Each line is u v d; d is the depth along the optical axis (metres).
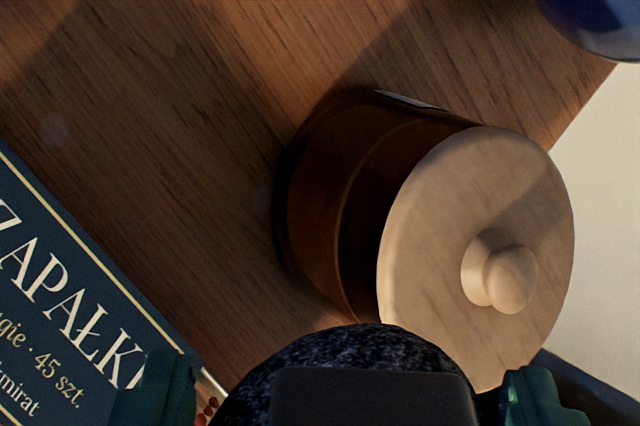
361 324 0.298
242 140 0.488
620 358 1.248
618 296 1.145
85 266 0.442
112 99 0.459
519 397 0.276
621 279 1.113
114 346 0.453
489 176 0.431
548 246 0.450
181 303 0.488
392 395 0.193
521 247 0.423
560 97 0.561
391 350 0.288
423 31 0.519
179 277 0.486
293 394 0.191
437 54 0.525
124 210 0.469
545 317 0.455
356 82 0.508
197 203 0.484
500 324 0.445
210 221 0.488
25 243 0.430
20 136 0.445
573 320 1.283
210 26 0.473
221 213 0.489
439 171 0.421
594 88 0.570
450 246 0.428
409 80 0.520
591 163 1.004
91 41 0.451
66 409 0.449
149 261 0.478
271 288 0.507
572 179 1.054
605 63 0.570
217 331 0.498
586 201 1.061
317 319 0.520
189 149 0.478
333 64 0.501
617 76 0.878
